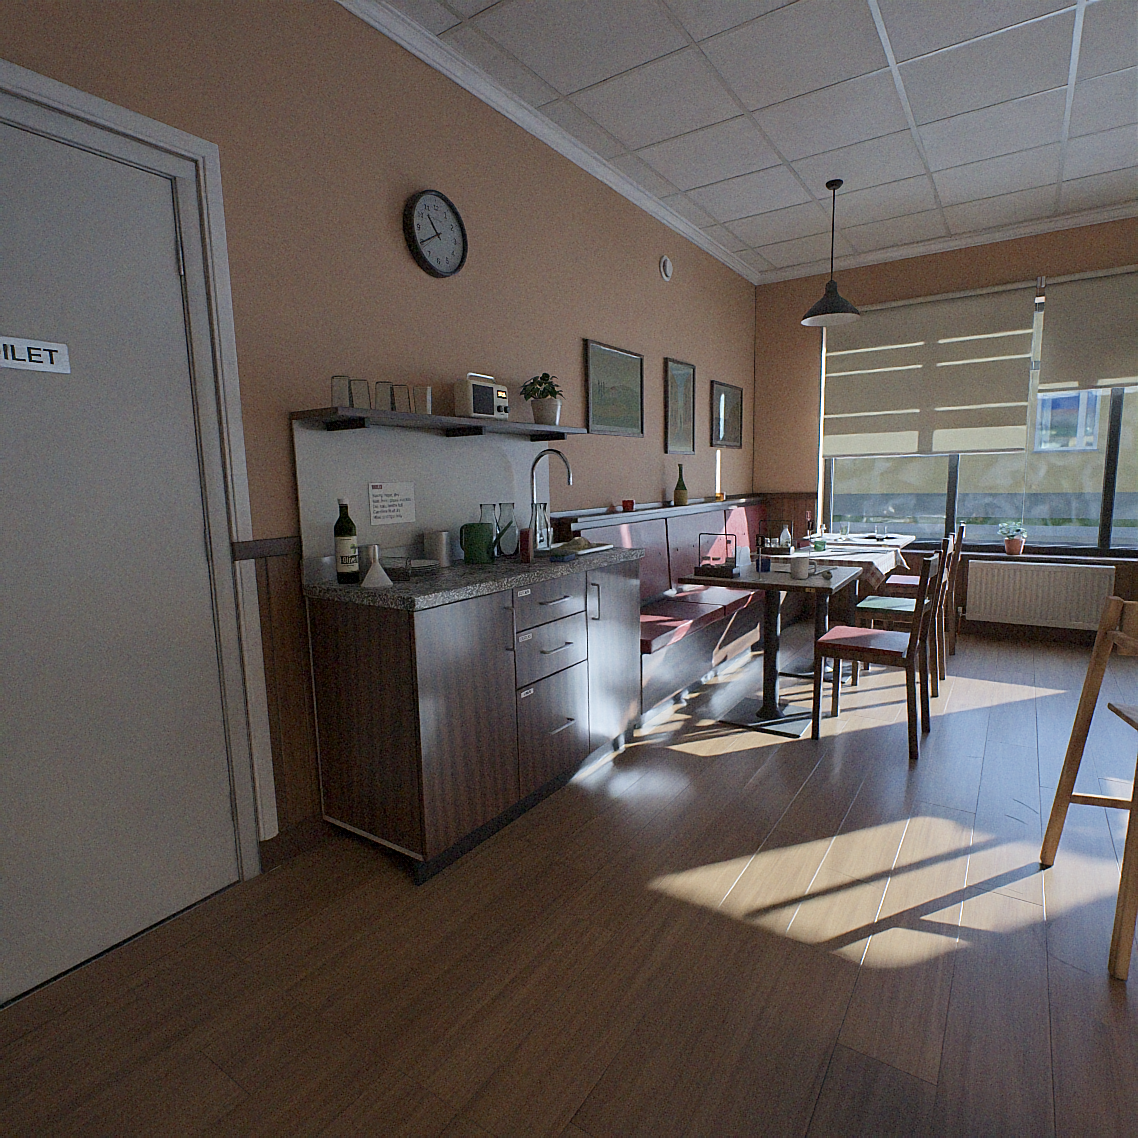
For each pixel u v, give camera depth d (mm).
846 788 2594
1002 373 4633
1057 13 2389
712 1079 1360
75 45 1591
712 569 3148
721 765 2824
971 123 3142
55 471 1617
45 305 1582
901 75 2747
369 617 1997
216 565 1942
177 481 1852
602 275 3575
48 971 1666
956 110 3026
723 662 4063
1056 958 1673
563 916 1875
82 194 1630
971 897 1918
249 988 1634
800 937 1769
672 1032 1477
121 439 1731
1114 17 2420
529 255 3054
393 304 2424
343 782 2177
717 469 5073
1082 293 4343
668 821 2377
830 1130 1249
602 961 1698
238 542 1973
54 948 1674
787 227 4422
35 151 1549
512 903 1938
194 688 1924
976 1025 1477
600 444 3658
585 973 1658
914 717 2817
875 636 3085
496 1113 1297
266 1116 1302
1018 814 2371
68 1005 1593
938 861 2097
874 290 5041
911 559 5129
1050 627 4677
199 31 1820
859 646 2915
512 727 2300
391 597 1915
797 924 1820
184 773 1914
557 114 2984
